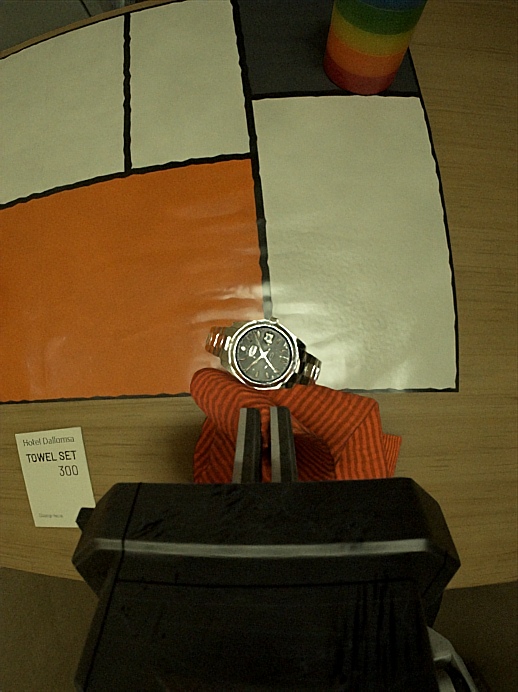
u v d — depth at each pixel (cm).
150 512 10.2
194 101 23.7
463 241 21.5
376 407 24.0
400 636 6.3
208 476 26.2
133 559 9.3
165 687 6.3
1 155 27.6
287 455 12.9
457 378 23.0
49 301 28.5
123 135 25.2
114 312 27.6
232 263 25.3
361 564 7.9
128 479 29.4
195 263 25.8
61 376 29.2
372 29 14.7
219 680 6.4
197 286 26.0
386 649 6.2
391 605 6.9
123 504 10.6
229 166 24.1
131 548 9.5
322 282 24.2
